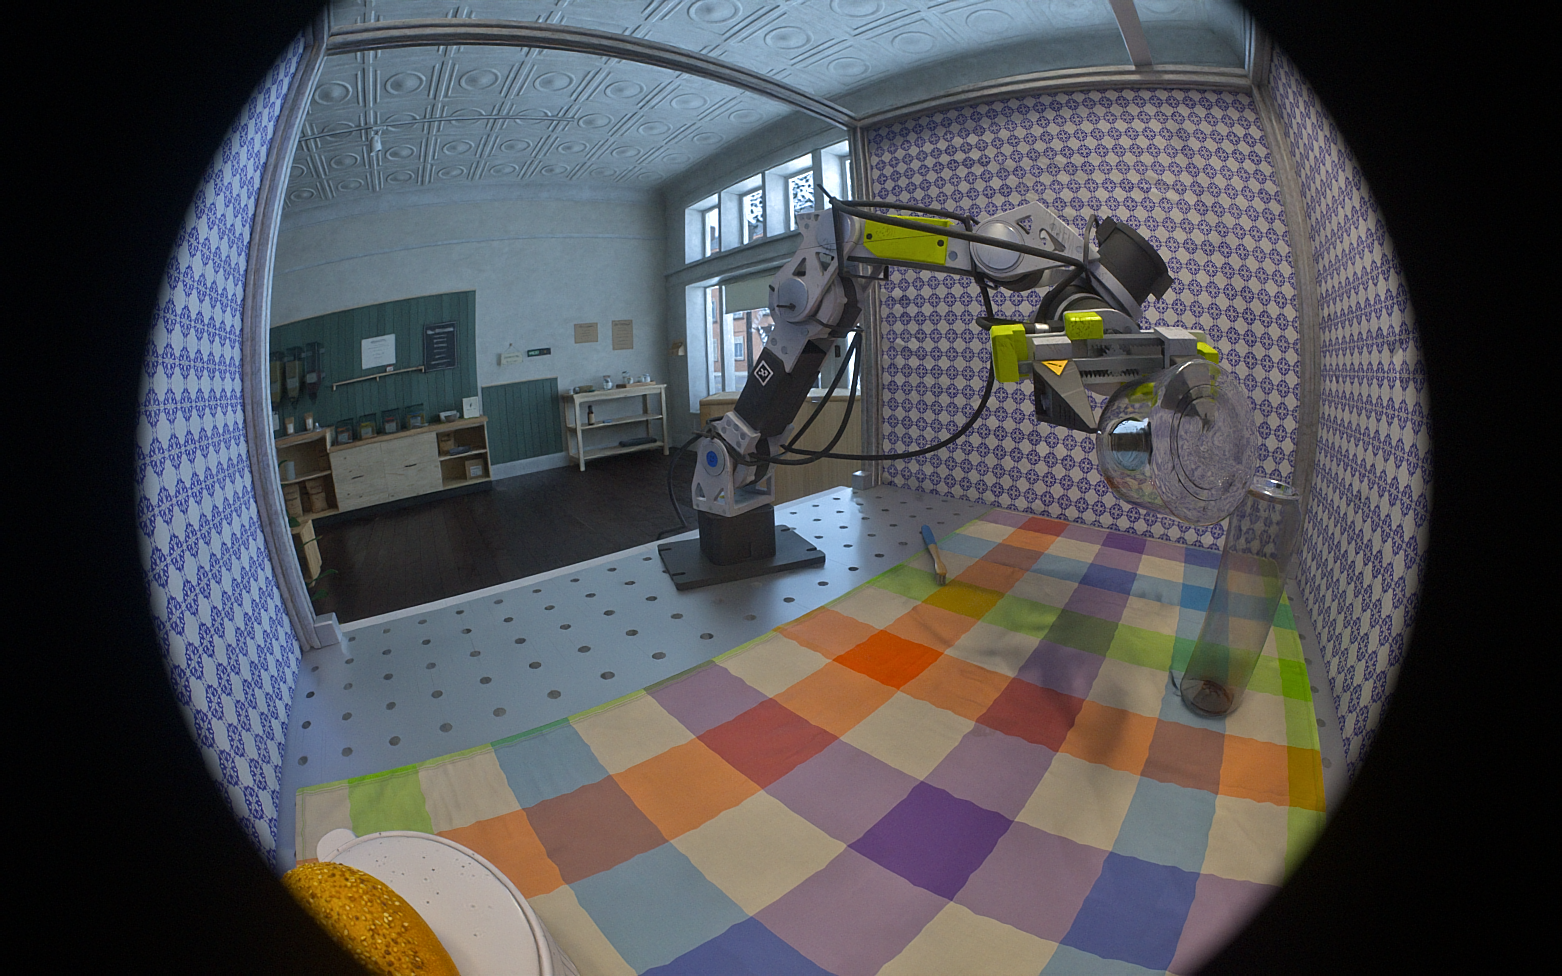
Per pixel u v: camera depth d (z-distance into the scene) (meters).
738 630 0.441
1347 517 0.204
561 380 5.127
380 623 0.383
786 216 4.464
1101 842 0.157
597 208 4.974
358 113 1.594
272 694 0.177
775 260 4.333
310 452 3.087
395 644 0.352
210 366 0.149
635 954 0.123
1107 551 0.539
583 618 0.454
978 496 0.784
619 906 0.152
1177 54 1.235
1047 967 0.093
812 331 0.450
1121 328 0.244
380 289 3.423
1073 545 0.573
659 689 0.348
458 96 2.070
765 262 4.435
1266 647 0.252
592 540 2.980
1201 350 0.211
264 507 0.255
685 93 2.982
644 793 0.239
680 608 0.483
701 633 0.436
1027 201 0.606
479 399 4.491
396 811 0.164
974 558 0.568
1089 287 0.319
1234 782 0.145
